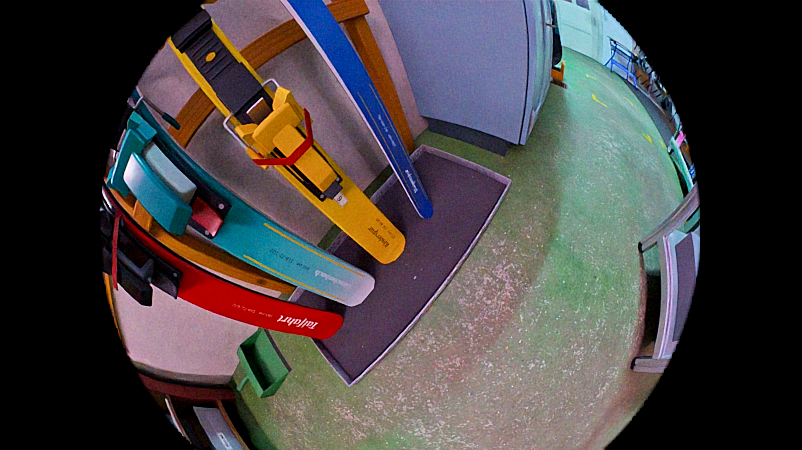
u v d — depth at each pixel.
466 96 0.417
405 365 0.360
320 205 0.283
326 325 0.408
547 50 0.250
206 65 0.060
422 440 0.243
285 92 0.127
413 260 0.462
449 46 0.297
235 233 0.188
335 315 0.416
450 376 0.320
